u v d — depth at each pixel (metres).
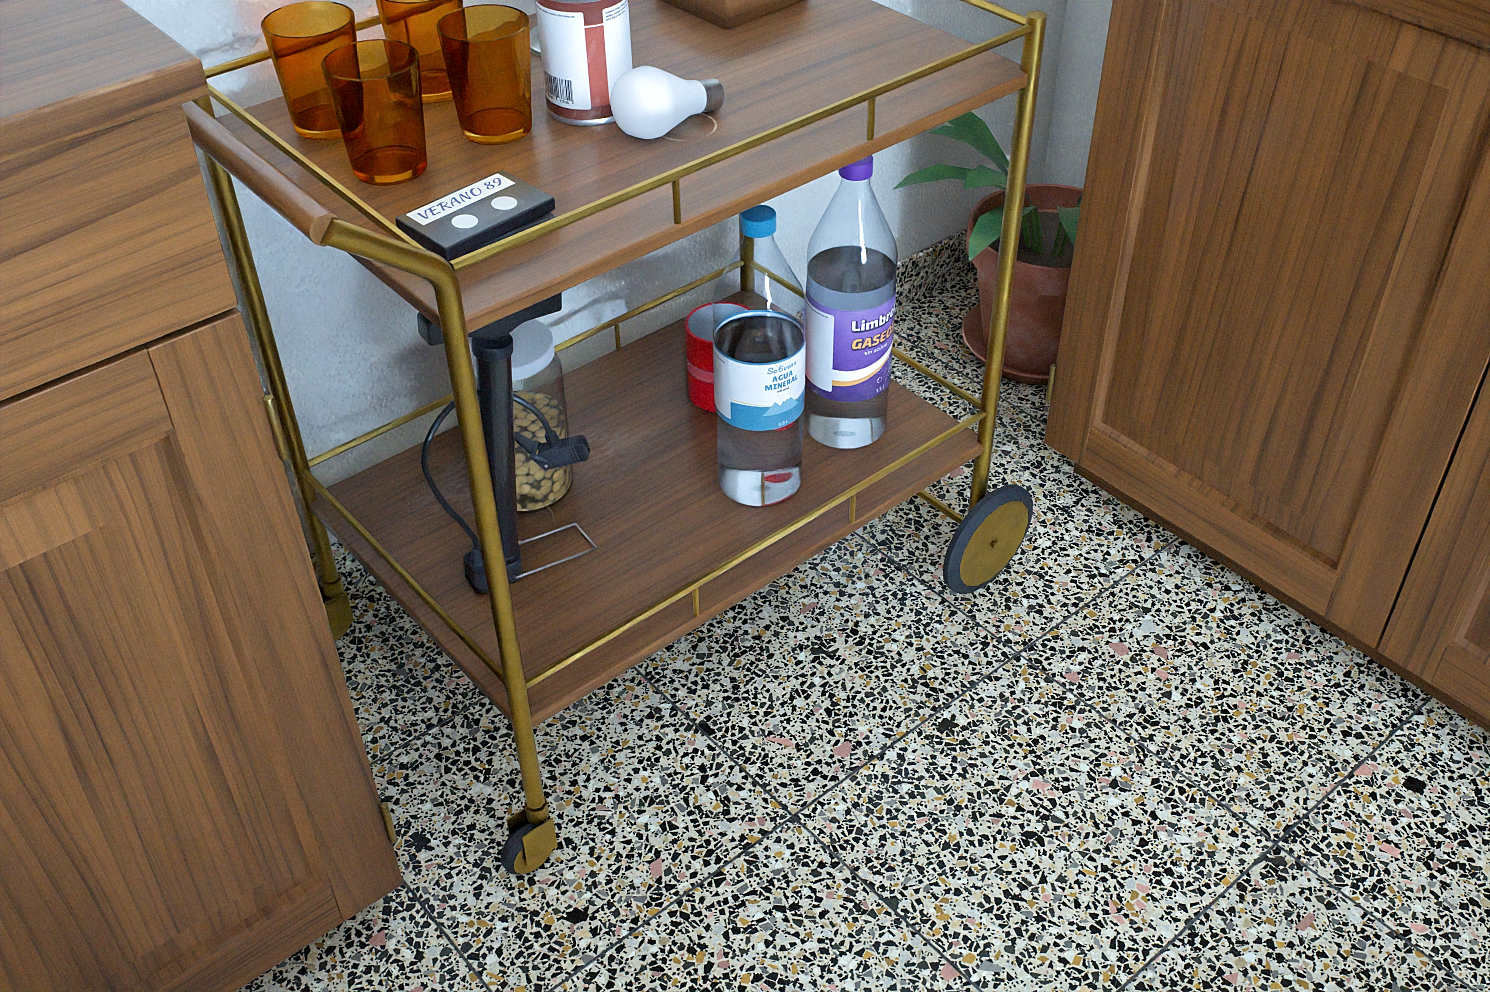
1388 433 1.373
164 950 1.133
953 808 1.442
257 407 0.933
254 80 1.297
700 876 1.385
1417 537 1.398
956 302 2.117
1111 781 1.465
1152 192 1.473
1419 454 1.356
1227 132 1.366
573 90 1.192
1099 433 1.676
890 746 1.501
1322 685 1.558
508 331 1.238
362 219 1.101
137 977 1.132
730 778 1.472
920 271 2.096
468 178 1.146
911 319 2.086
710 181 1.139
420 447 1.560
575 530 1.458
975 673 1.576
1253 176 1.365
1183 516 1.630
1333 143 1.286
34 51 0.790
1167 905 1.356
